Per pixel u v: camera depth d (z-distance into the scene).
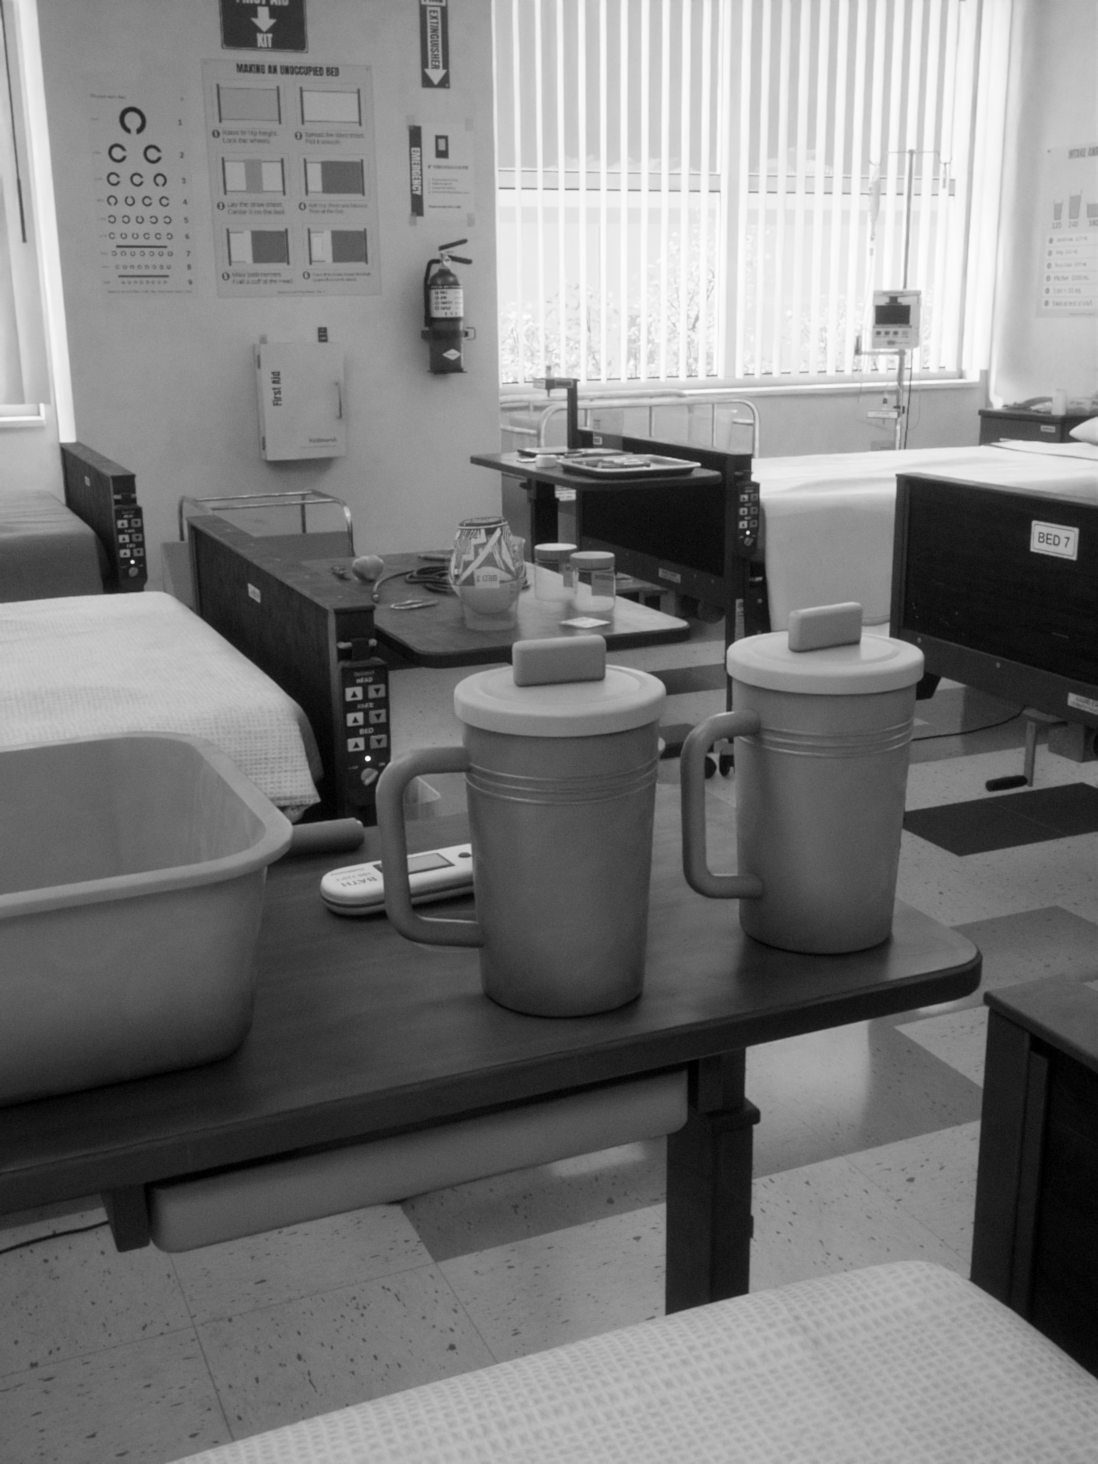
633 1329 0.736
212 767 0.872
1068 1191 0.775
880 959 0.887
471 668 5.126
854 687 0.838
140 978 0.730
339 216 4.700
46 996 0.713
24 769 0.912
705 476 3.625
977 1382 0.690
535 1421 0.670
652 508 4.157
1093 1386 0.691
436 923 0.825
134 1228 0.755
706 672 5.029
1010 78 5.939
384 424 4.912
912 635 3.131
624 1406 0.679
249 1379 1.762
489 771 0.789
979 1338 0.718
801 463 4.579
